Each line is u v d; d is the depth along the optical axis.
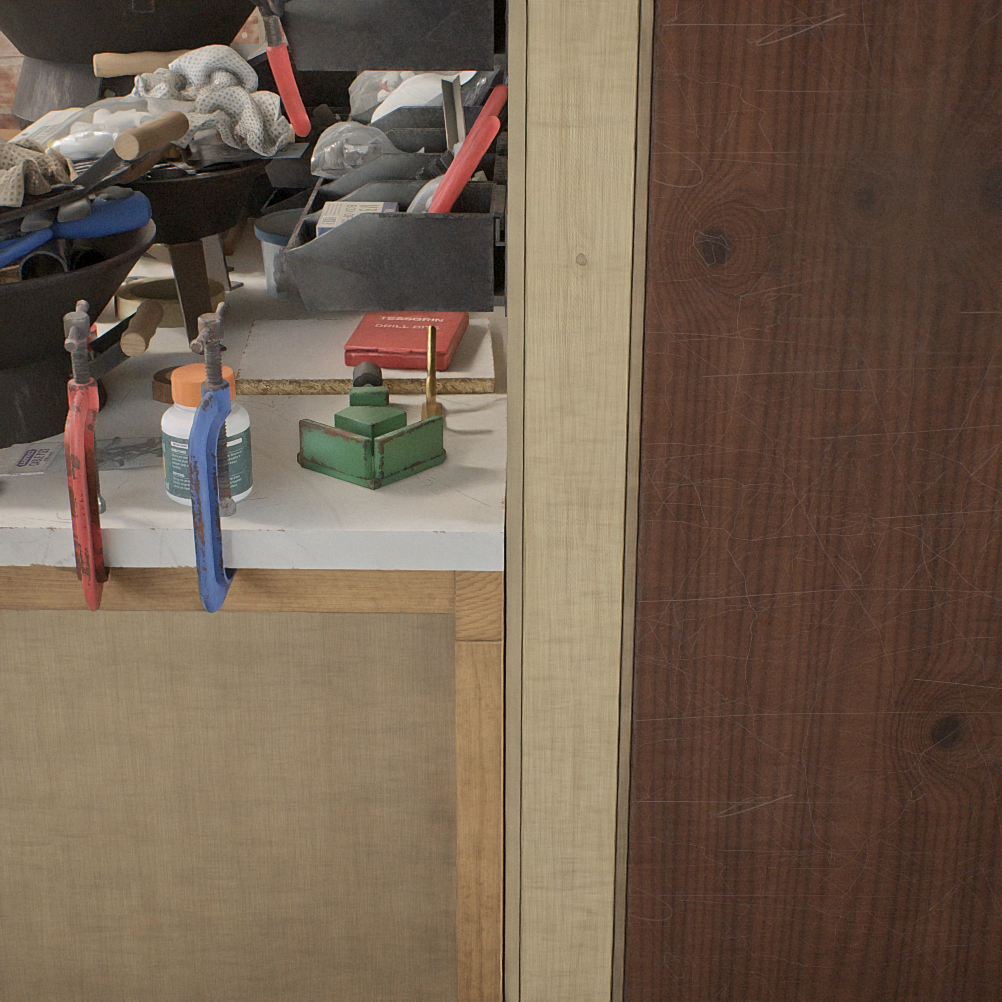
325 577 1.540
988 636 1.504
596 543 1.482
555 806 1.568
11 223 1.568
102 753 1.617
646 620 1.504
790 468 1.455
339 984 1.699
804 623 1.502
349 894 1.664
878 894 1.592
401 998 1.703
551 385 1.435
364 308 1.431
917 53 1.340
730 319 1.413
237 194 1.894
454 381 1.760
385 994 1.702
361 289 1.426
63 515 1.492
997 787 1.553
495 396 1.758
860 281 1.401
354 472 1.545
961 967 1.617
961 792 1.555
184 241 1.884
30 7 1.984
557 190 1.381
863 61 1.343
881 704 1.527
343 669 1.584
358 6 1.348
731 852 1.580
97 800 1.634
